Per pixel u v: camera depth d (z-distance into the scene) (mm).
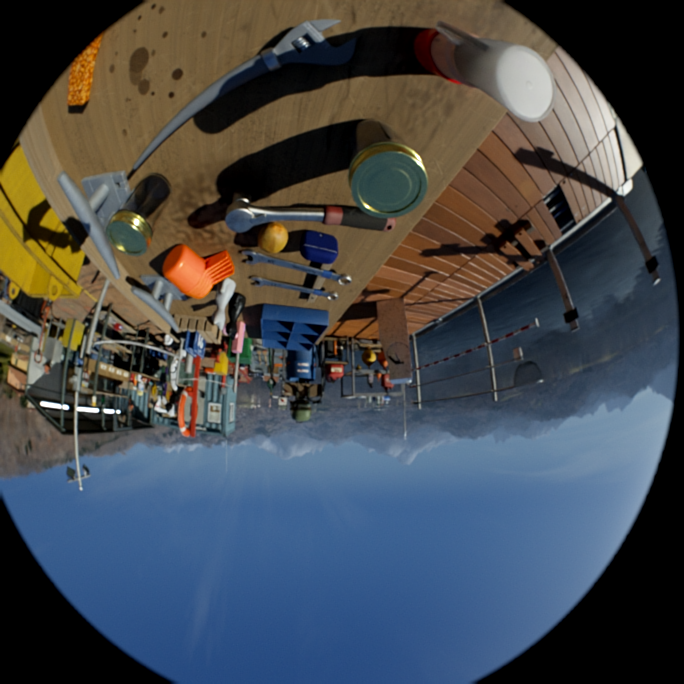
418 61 78
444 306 2341
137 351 2900
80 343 2664
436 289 1992
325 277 426
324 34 64
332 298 504
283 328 672
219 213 278
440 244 1378
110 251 214
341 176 233
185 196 233
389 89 117
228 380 7786
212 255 373
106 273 285
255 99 128
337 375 3211
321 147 194
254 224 245
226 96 116
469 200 951
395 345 2079
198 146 166
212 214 277
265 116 150
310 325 700
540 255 1072
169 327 673
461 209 1033
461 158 175
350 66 98
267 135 173
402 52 73
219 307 438
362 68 99
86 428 2621
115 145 105
